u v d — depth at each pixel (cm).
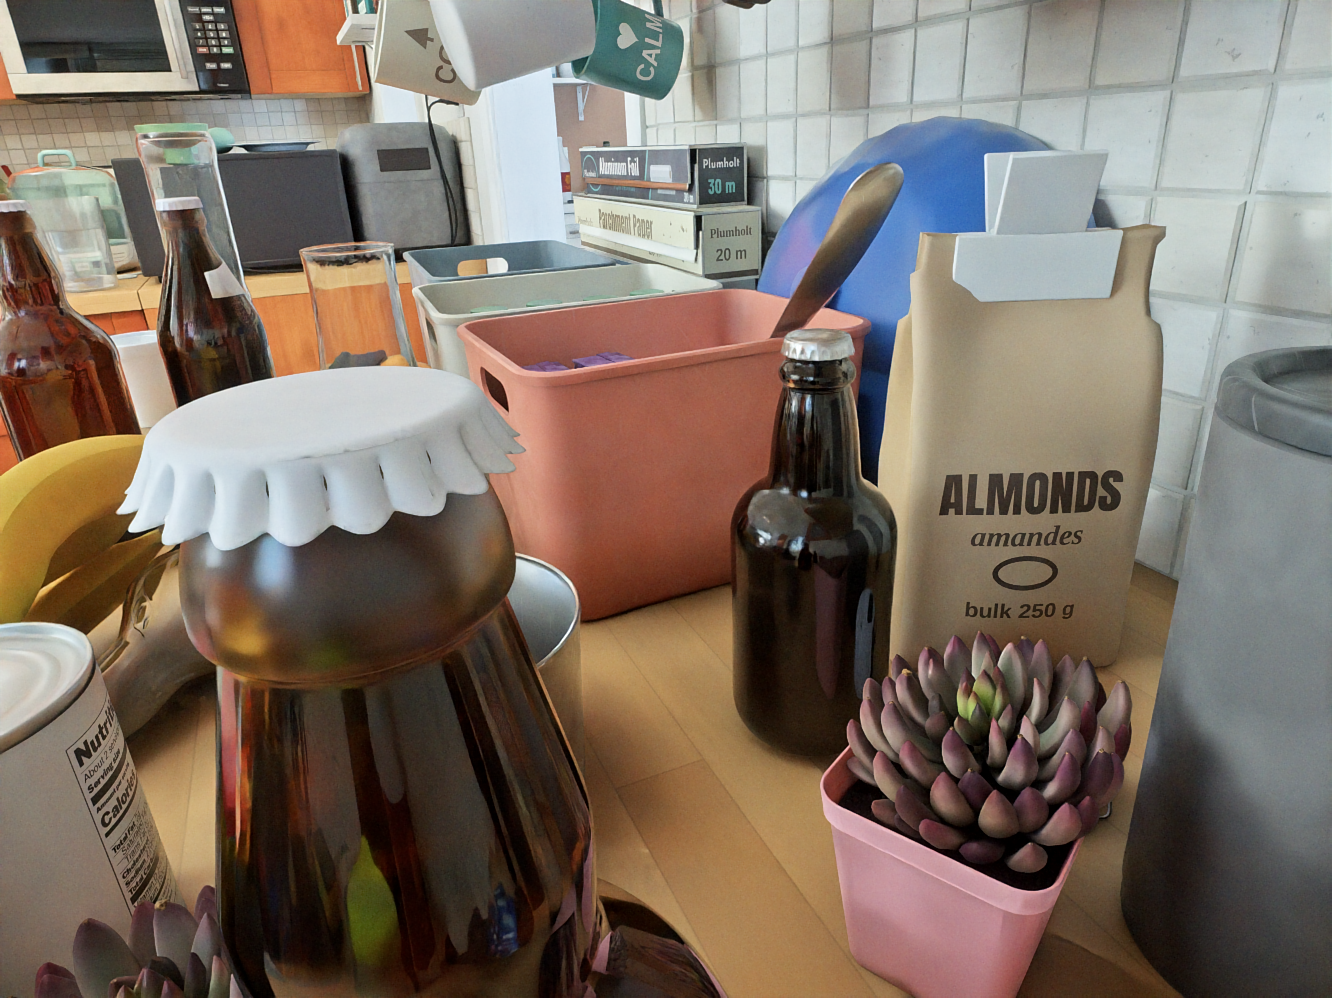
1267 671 21.6
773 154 80.9
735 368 46.4
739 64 83.8
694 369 45.3
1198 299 45.7
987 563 40.0
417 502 6.3
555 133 181.8
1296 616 20.6
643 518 47.4
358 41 226.8
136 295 183.0
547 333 57.5
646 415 45.1
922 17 60.0
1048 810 22.4
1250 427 21.0
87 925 18.6
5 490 36.8
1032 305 38.5
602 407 43.7
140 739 40.5
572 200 387.3
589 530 46.2
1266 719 21.9
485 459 6.9
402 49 76.0
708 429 47.1
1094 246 37.0
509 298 73.9
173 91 317.2
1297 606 20.6
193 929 19.1
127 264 212.9
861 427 56.1
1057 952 28.2
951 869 23.0
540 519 46.6
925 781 24.1
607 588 48.1
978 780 22.6
